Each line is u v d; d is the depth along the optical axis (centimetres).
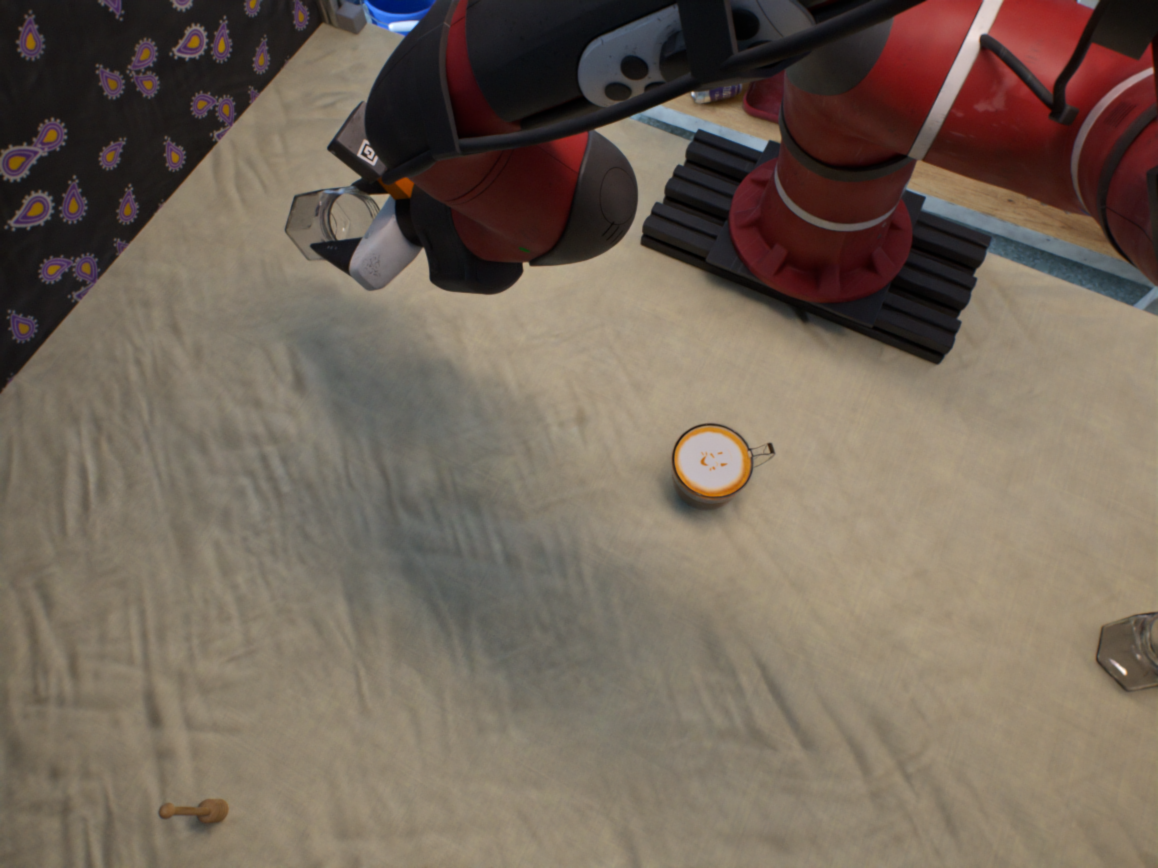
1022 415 91.1
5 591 84.6
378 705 79.6
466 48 39.9
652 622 82.5
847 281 91.8
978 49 56.6
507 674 80.6
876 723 78.3
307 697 80.0
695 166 103.8
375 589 84.2
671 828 74.9
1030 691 79.3
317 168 106.7
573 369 94.2
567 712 79.1
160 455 90.6
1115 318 96.0
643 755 77.5
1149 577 83.6
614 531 86.4
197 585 84.6
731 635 81.9
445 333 96.4
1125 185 39.7
